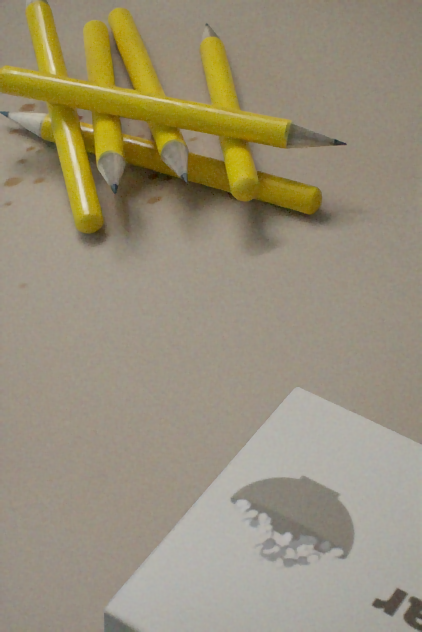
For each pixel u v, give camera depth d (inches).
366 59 17.05
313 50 17.16
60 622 11.70
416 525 10.67
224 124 14.95
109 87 15.19
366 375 13.58
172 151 14.93
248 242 14.84
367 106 16.43
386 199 15.33
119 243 14.81
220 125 14.96
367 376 13.57
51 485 12.65
